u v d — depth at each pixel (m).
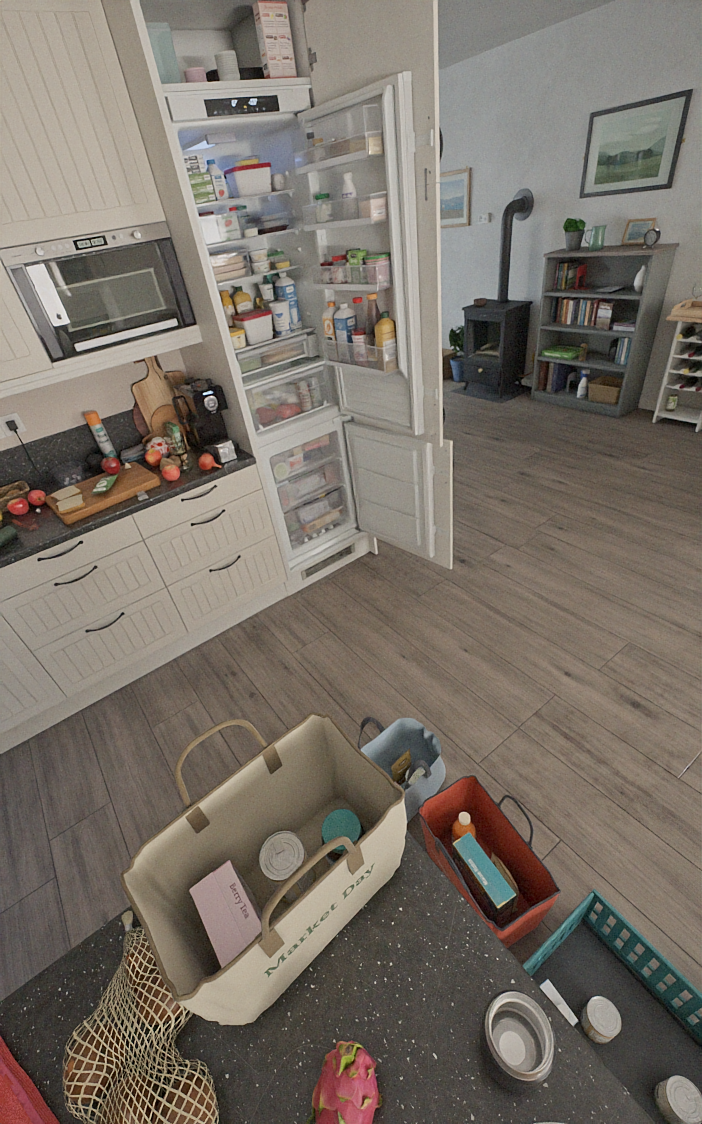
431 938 0.708
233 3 1.692
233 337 2.126
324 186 1.845
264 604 2.757
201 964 0.668
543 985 1.185
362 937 0.721
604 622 2.337
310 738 0.787
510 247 4.292
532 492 3.357
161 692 2.374
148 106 1.549
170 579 2.253
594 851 1.574
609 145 3.537
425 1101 0.583
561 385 4.514
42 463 2.244
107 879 1.715
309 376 2.407
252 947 0.529
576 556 2.753
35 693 2.110
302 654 2.445
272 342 2.414
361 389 2.256
